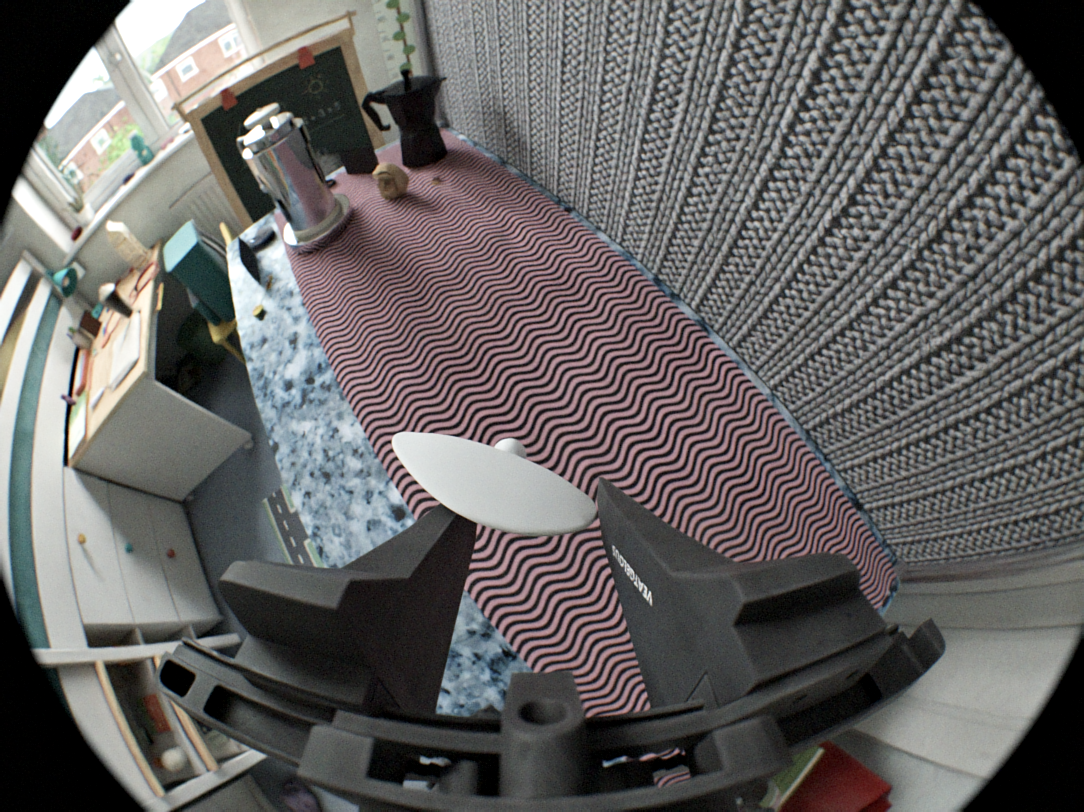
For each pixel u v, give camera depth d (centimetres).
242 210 80.5
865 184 20.3
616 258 54.7
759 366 46.2
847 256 26.2
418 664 6.5
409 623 6.4
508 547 38.8
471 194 60.6
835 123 18.8
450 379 46.3
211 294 90.7
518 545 38.9
